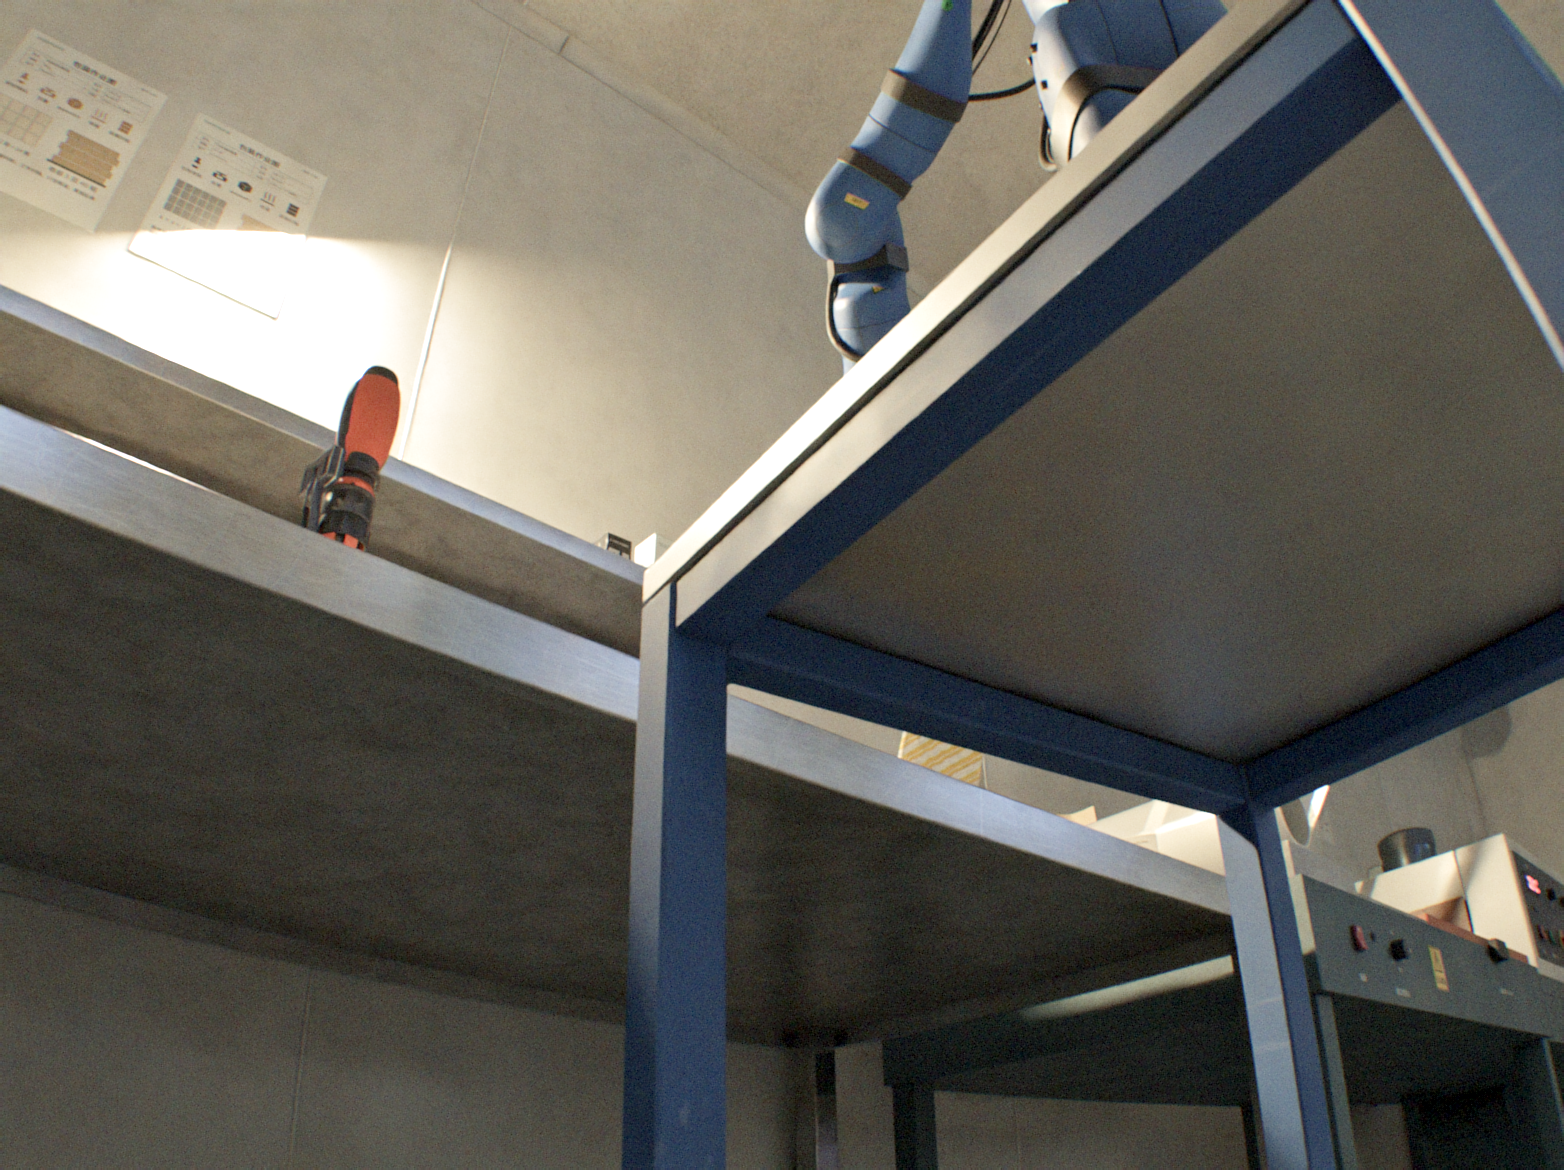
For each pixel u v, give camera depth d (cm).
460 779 73.3
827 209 95.7
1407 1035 141.5
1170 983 119.8
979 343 29.3
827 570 41.4
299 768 72.0
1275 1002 51.2
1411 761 400.7
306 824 80.9
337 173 157.5
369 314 151.5
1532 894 203.6
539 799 76.2
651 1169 31.2
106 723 66.4
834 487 33.6
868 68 216.3
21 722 66.5
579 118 204.1
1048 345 28.3
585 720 65.8
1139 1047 128.1
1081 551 40.5
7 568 51.2
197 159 140.4
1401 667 48.7
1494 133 17.0
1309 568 41.5
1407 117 24.3
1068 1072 142.6
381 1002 114.4
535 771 72.2
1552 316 15.4
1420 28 18.8
